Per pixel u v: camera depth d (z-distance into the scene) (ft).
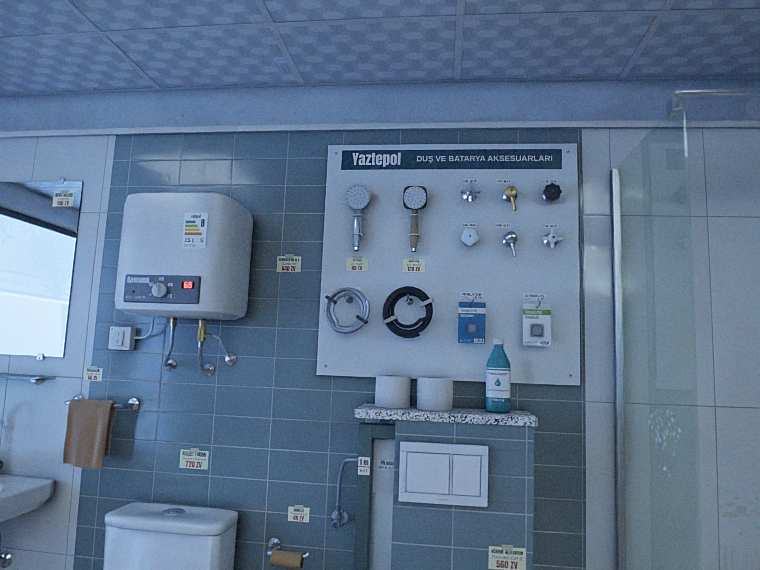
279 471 5.675
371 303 5.743
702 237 5.494
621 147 5.716
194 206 5.197
